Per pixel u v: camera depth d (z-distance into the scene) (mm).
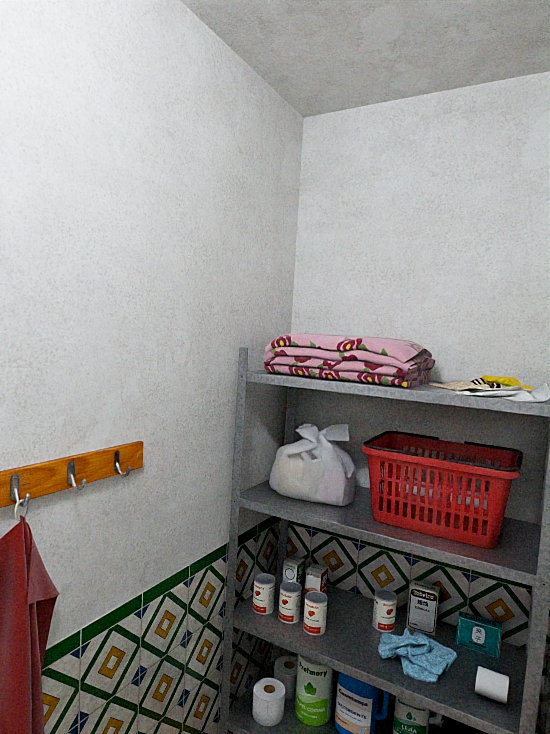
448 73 1502
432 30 1298
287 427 1889
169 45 1218
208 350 1465
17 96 890
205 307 1436
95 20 1021
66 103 980
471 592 1597
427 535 1348
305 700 1626
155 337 1262
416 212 1665
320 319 1859
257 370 1657
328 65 1501
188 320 1373
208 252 1427
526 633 1514
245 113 1533
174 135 1262
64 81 971
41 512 1006
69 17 967
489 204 1546
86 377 1081
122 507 1207
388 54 1423
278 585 1825
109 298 1120
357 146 1767
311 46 1407
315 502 1570
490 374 1556
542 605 1131
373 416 1759
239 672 1781
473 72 1487
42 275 966
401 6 1211
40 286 965
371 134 1740
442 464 1288
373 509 1432
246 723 1615
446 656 1445
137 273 1189
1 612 911
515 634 1531
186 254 1342
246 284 1618
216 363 1506
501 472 1215
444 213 1618
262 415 1781
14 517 954
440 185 1622
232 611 1594
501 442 1544
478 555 1234
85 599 1126
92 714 1168
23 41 890
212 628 1601
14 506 952
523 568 1173
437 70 1490
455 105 1591
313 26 1314
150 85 1174
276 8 1248
